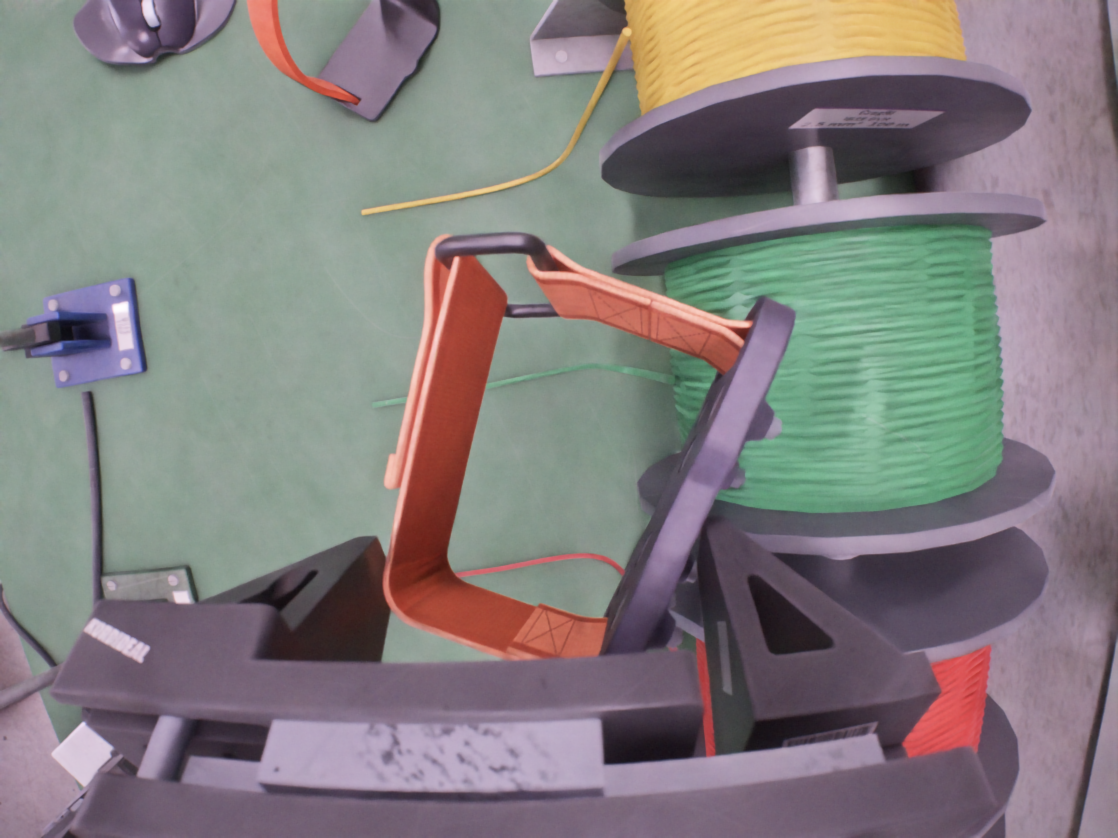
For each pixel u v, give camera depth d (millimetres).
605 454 441
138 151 383
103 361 394
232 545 428
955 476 181
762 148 216
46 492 410
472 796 62
